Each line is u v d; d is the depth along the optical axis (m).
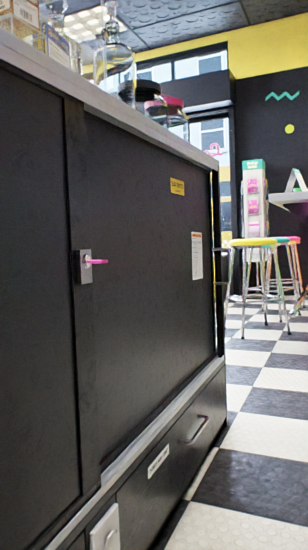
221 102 4.712
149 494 0.896
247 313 3.742
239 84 4.885
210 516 1.034
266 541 0.942
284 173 4.738
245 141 4.892
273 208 4.806
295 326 3.134
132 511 0.822
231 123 4.842
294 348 2.530
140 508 0.855
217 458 1.304
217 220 1.487
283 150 4.729
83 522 0.666
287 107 4.688
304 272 4.708
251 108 4.845
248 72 4.837
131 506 0.819
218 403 1.420
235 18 4.636
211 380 1.350
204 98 4.757
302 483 1.156
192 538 0.960
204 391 1.276
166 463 0.987
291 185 2.513
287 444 1.374
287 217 4.750
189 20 4.641
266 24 4.730
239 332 3.011
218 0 4.273
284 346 2.584
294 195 2.397
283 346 2.585
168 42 5.139
